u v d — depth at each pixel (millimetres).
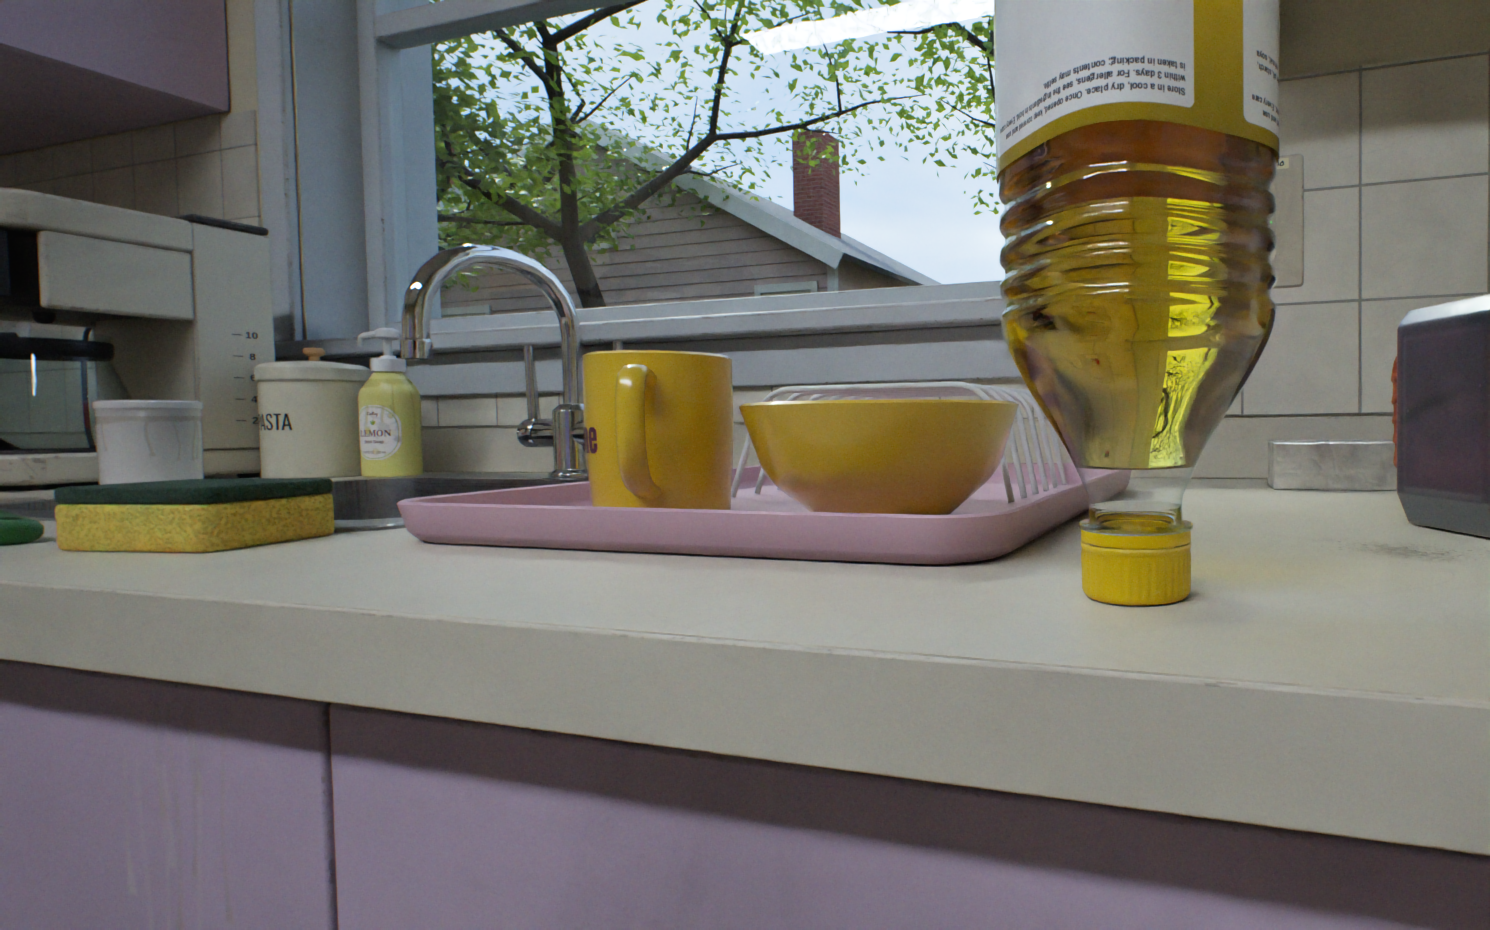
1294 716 169
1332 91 733
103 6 1053
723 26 8881
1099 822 206
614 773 252
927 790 220
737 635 216
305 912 298
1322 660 187
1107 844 205
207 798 313
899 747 197
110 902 334
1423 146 712
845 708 201
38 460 803
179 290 909
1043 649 199
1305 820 169
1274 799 171
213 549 377
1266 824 172
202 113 1187
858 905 228
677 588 280
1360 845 187
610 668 223
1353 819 166
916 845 221
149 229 884
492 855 269
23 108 1160
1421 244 716
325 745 293
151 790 323
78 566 342
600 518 354
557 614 243
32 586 305
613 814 253
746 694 210
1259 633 211
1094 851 206
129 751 327
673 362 423
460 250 740
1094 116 212
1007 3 242
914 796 221
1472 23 701
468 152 7006
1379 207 725
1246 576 288
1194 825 198
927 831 220
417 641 245
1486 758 159
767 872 236
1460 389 371
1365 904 187
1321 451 623
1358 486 618
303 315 1154
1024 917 213
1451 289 710
